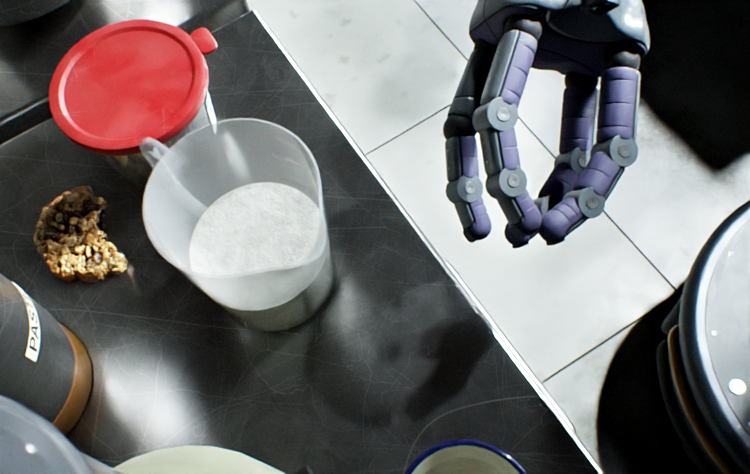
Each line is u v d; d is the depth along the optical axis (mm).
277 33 1826
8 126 721
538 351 1428
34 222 663
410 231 620
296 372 580
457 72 1721
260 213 569
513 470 446
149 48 619
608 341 1423
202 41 614
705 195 1527
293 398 571
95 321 616
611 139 489
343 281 607
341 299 601
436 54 1749
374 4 1832
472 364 567
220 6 749
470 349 572
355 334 587
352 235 624
